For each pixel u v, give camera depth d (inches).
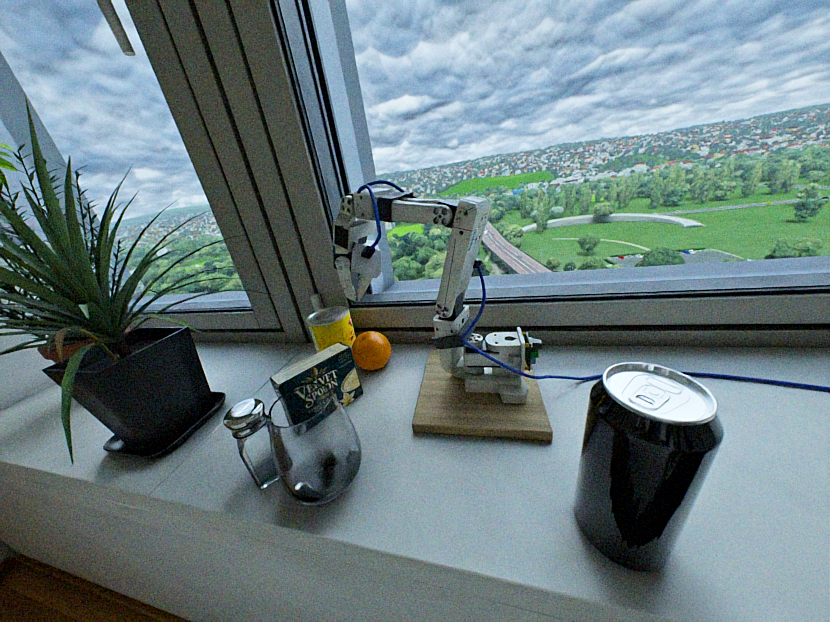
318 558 11.02
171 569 20.60
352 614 15.18
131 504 13.83
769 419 11.77
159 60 17.20
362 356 17.91
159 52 17.00
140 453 14.93
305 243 20.27
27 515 24.85
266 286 23.12
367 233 15.56
